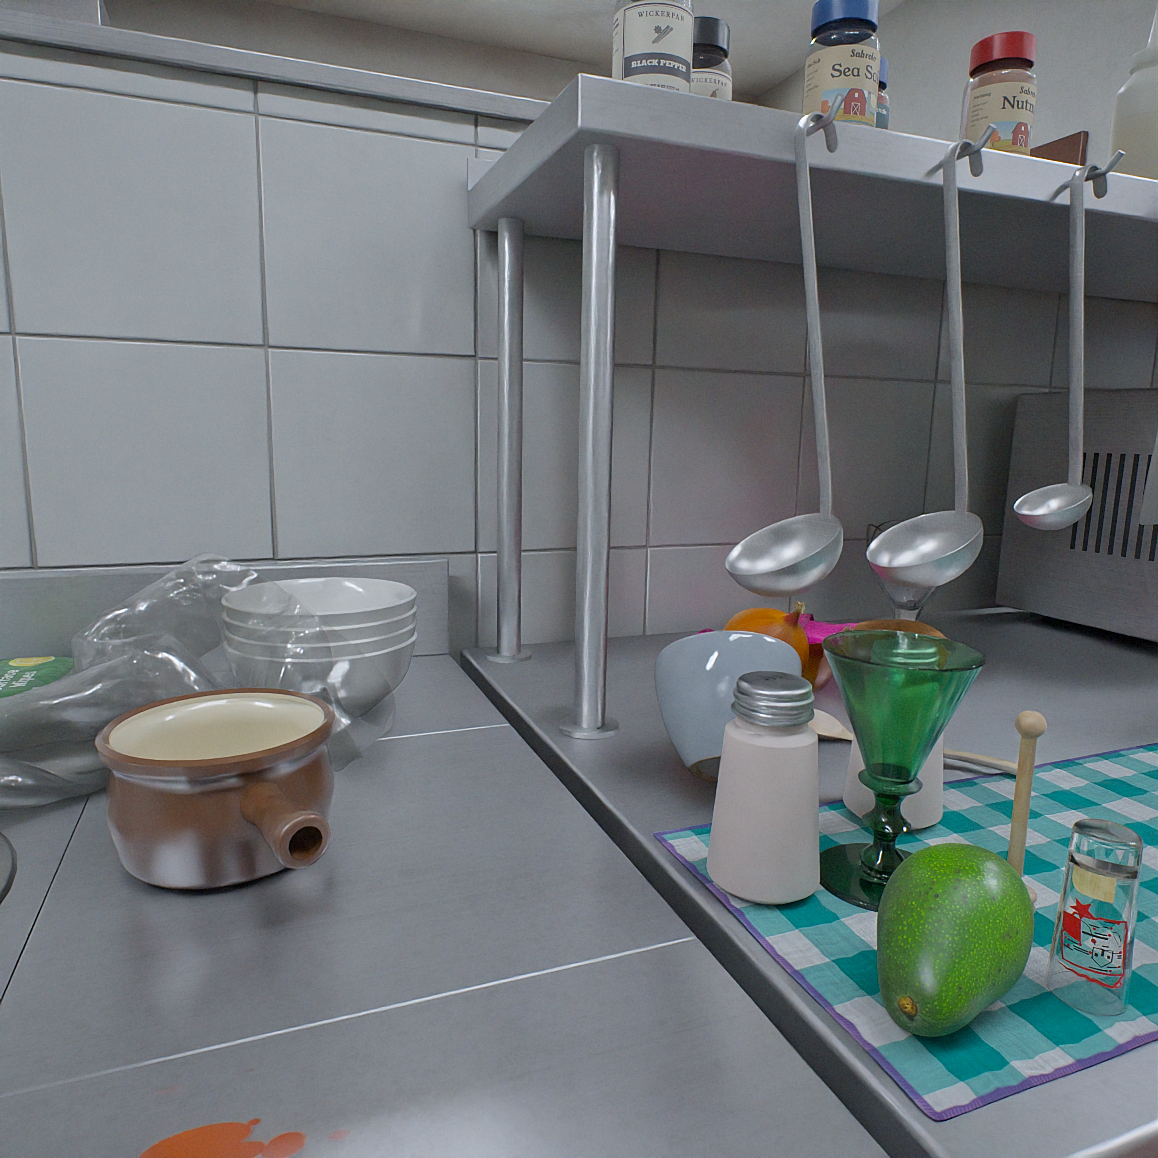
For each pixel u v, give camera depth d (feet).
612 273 1.923
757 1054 1.027
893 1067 1.005
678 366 3.076
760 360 3.195
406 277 2.675
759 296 3.148
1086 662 2.879
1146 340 3.929
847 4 2.236
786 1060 1.018
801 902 1.353
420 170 2.636
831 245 2.814
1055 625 3.448
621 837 1.647
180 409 2.504
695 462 3.167
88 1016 1.070
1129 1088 0.984
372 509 2.759
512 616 2.741
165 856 1.310
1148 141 2.710
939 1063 1.013
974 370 3.584
